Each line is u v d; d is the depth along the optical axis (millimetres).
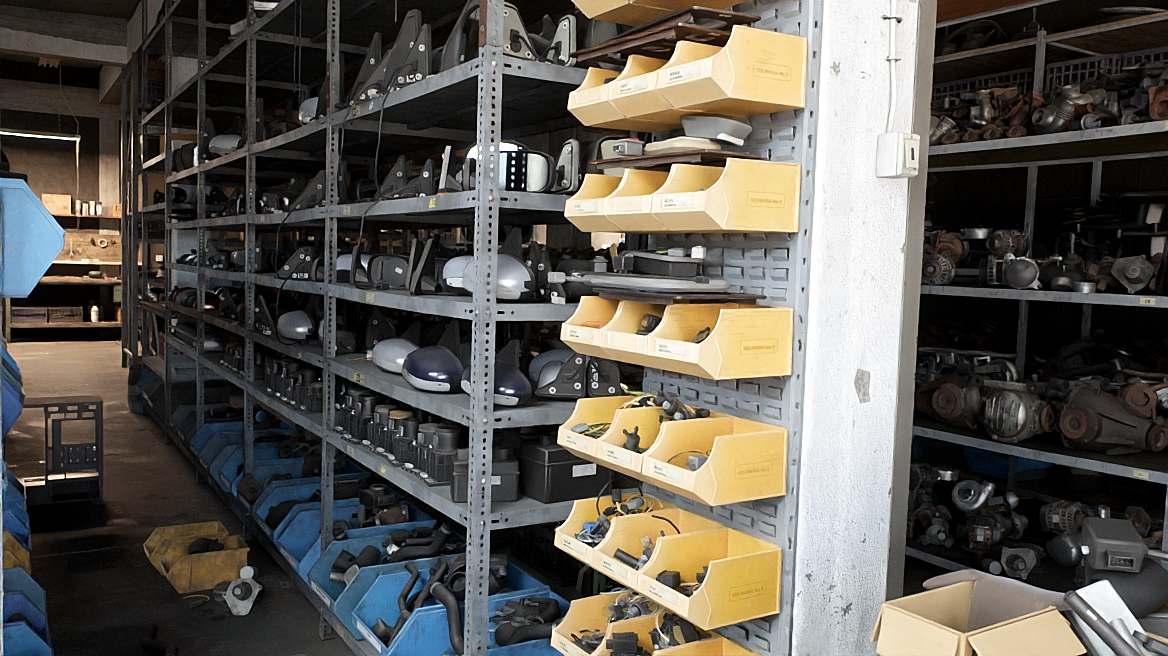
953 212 6395
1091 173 5583
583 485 2367
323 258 3395
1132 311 5386
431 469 2511
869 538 1748
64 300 13286
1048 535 4840
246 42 4151
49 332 13220
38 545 4147
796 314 1640
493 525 2210
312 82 5402
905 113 1712
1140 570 1234
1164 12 4580
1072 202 5683
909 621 1070
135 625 3310
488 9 2099
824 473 1676
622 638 1801
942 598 1164
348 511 3622
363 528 3345
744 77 1534
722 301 1708
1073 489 5228
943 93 5730
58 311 12894
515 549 3631
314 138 3741
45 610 2862
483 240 2138
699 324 1704
